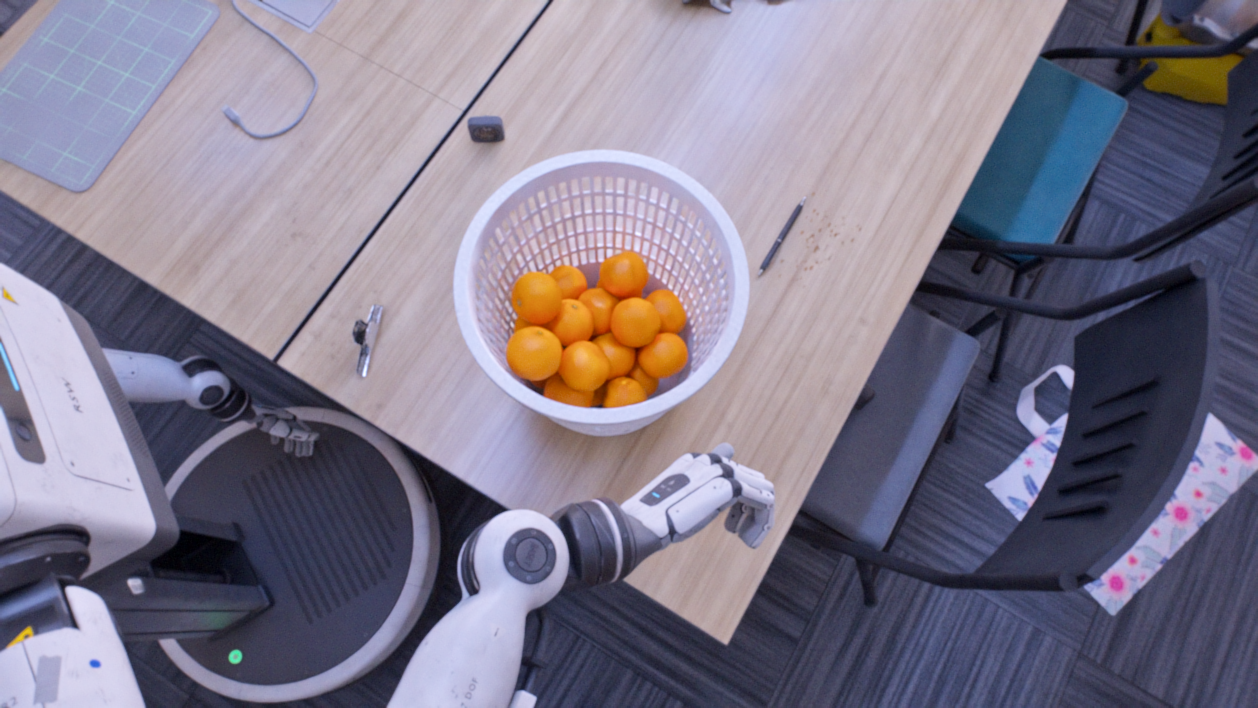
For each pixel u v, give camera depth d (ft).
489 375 2.611
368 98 3.977
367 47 4.070
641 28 4.102
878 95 3.975
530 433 3.456
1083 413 3.812
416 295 3.654
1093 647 5.460
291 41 4.083
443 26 4.109
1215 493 5.752
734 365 3.548
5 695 1.738
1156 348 3.435
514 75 4.016
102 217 3.779
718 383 3.522
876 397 4.423
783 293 3.652
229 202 3.802
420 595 4.830
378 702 5.366
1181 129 6.706
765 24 4.108
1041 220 4.752
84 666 1.827
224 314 3.628
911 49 4.058
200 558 4.790
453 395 3.509
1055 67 5.083
